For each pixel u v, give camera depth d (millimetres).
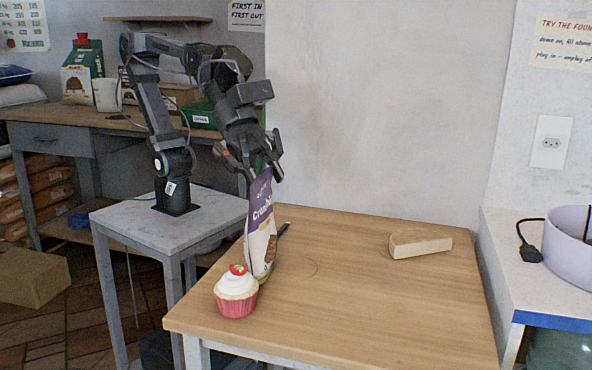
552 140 815
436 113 891
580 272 586
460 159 907
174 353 896
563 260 610
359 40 888
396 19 854
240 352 616
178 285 842
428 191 949
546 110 808
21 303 1826
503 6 791
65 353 1567
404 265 767
